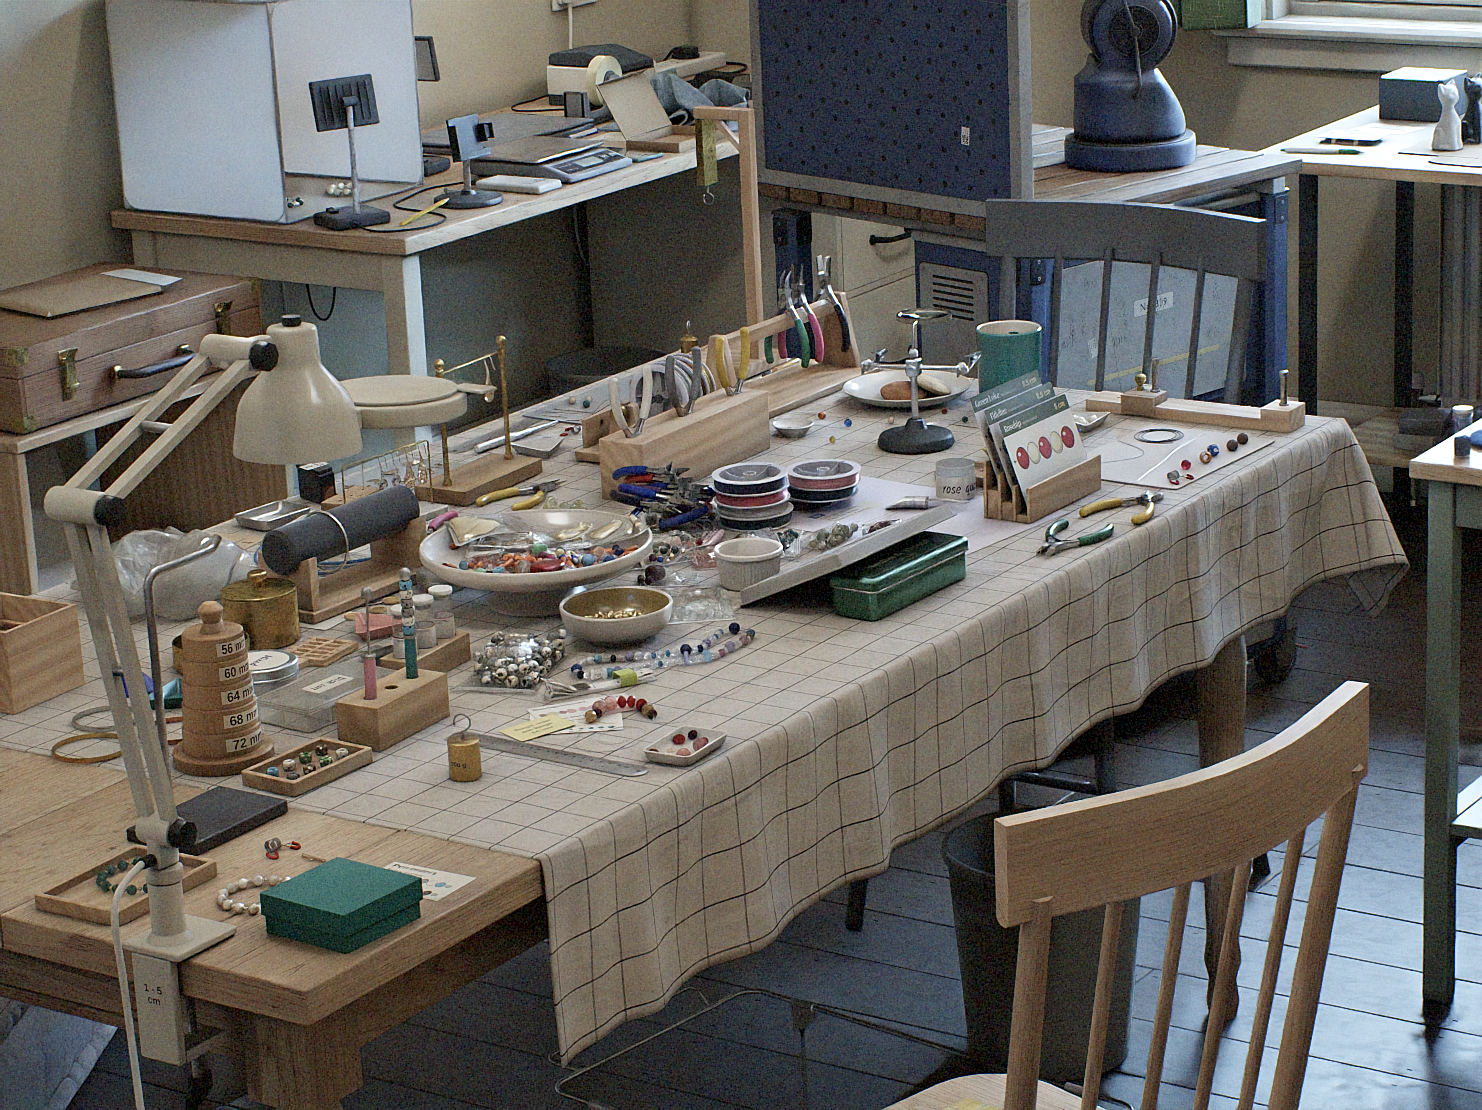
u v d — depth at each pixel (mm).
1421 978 4455
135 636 3570
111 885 2884
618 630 3430
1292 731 2674
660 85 6523
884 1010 4434
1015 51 4894
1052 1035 4185
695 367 4068
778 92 5283
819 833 3291
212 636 3142
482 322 6775
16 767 3207
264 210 5689
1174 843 2579
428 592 3665
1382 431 6203
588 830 2981
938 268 5152
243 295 5549
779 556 3629
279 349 2792
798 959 4603
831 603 3572
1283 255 5380
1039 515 3825
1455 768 4305
